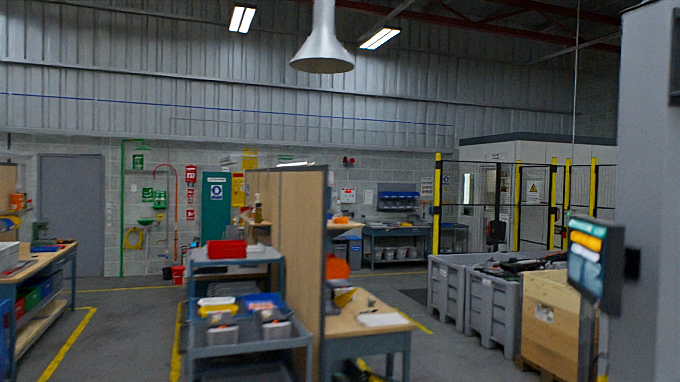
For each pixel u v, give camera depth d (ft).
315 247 8.736
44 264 14.009
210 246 10.877
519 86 33.886
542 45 34.327
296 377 9.110
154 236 25.065
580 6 30.021
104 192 24.107
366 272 26.980
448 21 25.907
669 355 4.338
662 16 4.269
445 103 31.740
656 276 4.288
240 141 25.719
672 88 4.183
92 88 24.099
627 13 4.615
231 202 26.435
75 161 23.637
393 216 30.094
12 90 22.987
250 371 9.180
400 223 29.208
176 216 25.113
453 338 16.158
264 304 10.377
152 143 24.861
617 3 29.411
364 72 29.558
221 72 26.342
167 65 25.329
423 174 30.762
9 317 11.861
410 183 30.425
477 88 32.456
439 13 31.319
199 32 25.848
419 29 30.814
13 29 22.870
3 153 12.947
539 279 12.890
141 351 14.297
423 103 30.992
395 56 30.283
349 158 28.871
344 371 11.560
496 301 15.015
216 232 24.651
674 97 4.196
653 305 4.312
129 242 24.642
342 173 28.744
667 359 4.330
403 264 29.764
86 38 23.920
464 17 26.397
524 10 27.835
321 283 8.282
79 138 23.645
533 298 13.110
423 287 23.614
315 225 8.759
